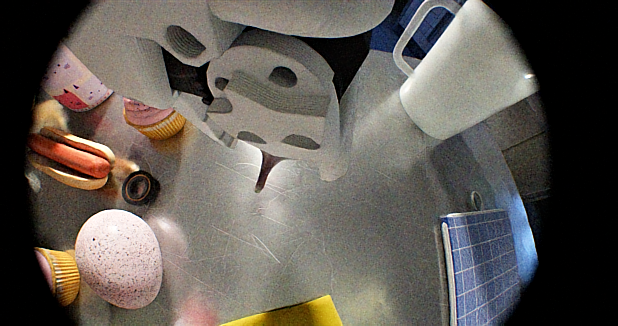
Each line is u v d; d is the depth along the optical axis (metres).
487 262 0.174
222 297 0.132
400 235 0.179
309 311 0.137
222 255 0.144
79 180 0.110
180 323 0.117
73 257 0.113
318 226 0.168
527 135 0.818
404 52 2.111
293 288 0.144
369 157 0.207
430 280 0.165
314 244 0.161
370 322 0.142
